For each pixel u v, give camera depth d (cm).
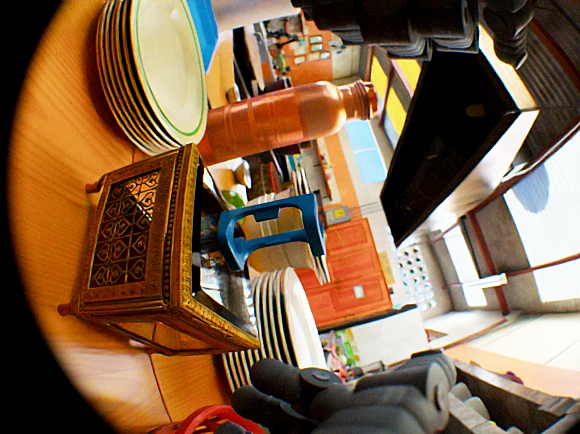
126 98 17.6
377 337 303.1
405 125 246.8
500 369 172.4
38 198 10.1
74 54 13.8
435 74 192.7
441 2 5.7
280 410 6.8
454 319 457.6
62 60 12.4
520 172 241.0
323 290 521.8
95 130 17.1
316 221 15.6
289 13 66.4
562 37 164.2
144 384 14.3
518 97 107.6
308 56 674.1
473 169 155.6
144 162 15.7
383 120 699.0
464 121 207.3
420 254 612.9
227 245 15.3
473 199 234.6
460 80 201.8
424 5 6.0
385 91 592.8
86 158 15.7
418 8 6.2
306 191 48.2
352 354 277.2
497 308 387.2
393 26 6.4
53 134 11.9
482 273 418.3
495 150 137.4
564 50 168.3
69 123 13.8
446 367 5.4
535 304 289.2
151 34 21.1
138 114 18.7
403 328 306.5
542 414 62.8
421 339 301.0
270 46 337.5
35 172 10.0
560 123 203.4
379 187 665.0
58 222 11.6
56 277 10.2
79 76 14.8
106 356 12.0
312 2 6.8
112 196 14.3
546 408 59.6
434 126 265.3
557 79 190.4
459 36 6.3
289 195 53.6
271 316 29.1
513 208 310.3
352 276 539.1
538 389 83.1
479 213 394.1
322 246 16.2
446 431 100.9
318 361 43.5
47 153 11.3
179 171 15.0
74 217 13.4
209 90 54.3
